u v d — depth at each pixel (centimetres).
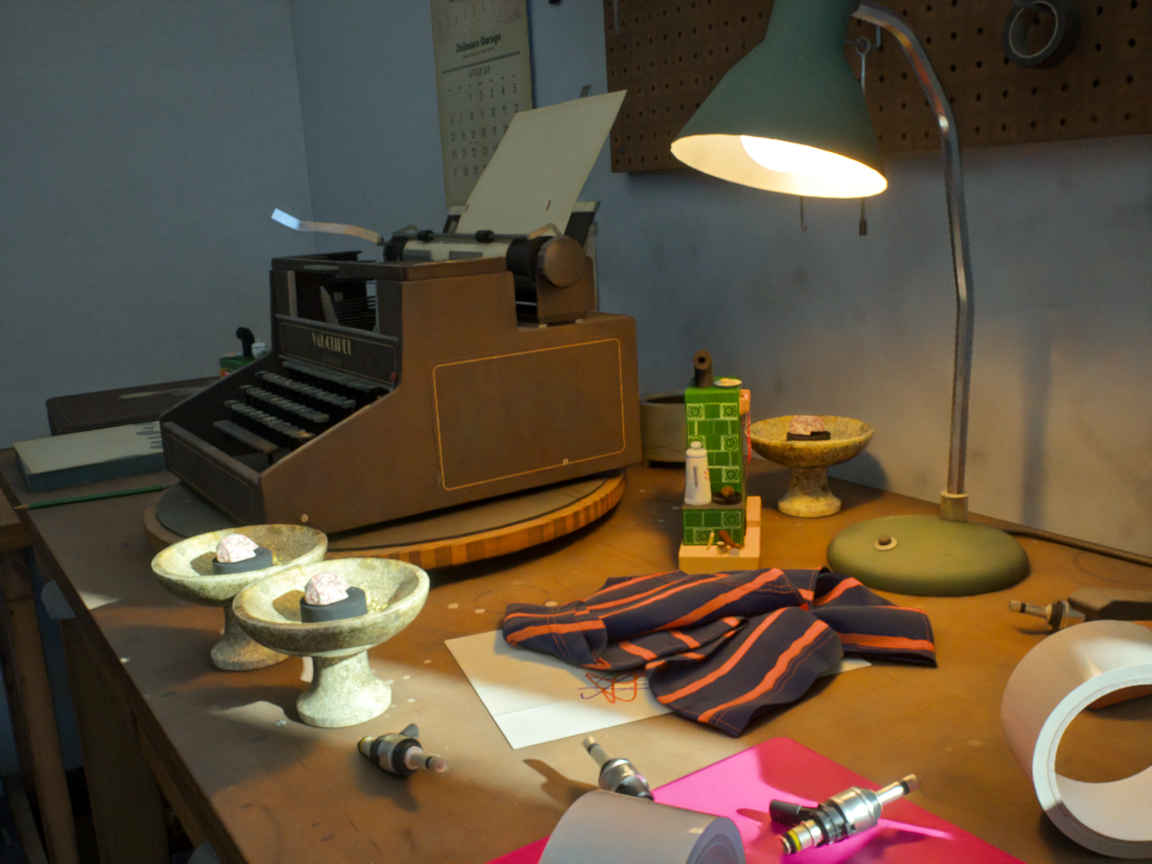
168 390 192.9
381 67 187.1
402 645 77.2
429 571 91.7
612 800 38.9
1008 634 73.0
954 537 83.6
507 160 114.9
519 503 95.9
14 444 142.7
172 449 107.9
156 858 158.2
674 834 36.5
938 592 79.9
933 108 80.1
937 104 79.5
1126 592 64.2
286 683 72.3
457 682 70.9
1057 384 89.9
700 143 76.3
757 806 54.5
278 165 221.3
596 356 98.6
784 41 69.4
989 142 88.7
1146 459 84.6
